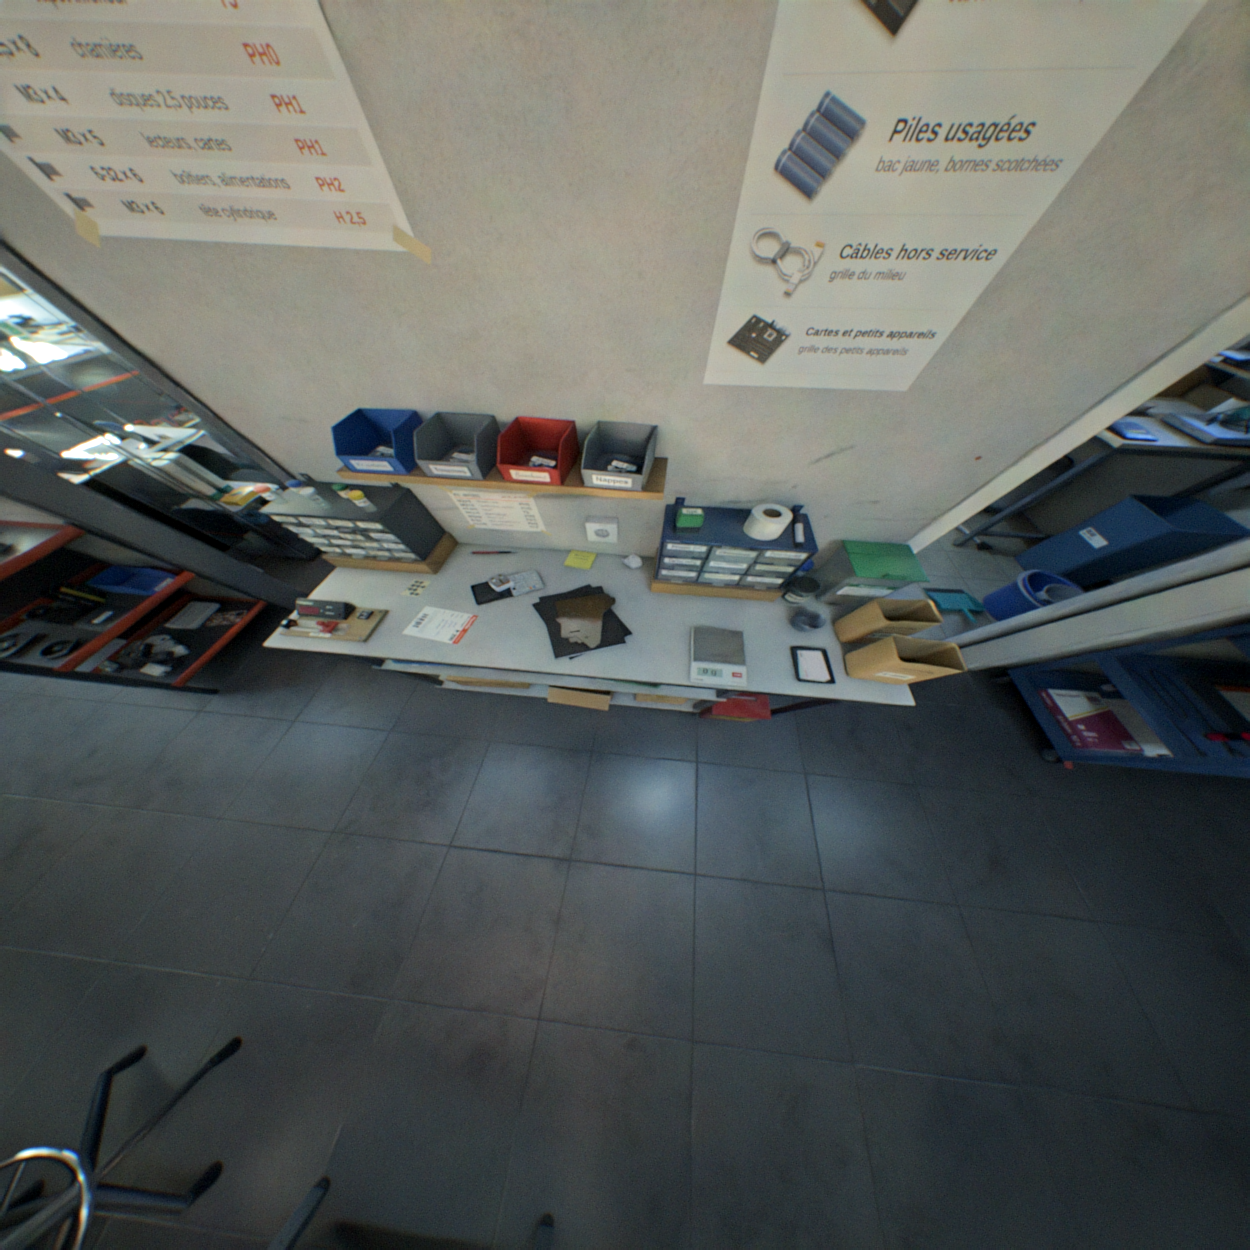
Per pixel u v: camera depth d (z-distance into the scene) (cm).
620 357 46.9
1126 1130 84.2
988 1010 96.1
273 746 137.2
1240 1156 82.2
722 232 34.8
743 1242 74.5
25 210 38.3
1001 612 179.2
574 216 34.7
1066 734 133.0
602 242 36.3
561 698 131.1
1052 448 52.6
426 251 38.2
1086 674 147.7
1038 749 141.2
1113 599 115.0
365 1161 79.9
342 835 119.2
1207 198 30.0
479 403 55.6
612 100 28.2
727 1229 75.4
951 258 34.8
